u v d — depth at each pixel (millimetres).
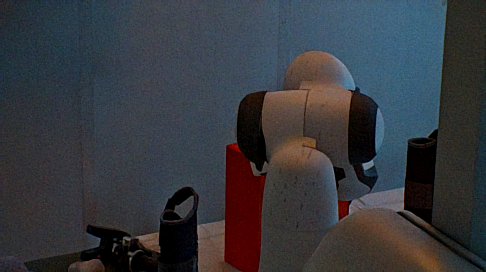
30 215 3726
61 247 3798
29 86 3609
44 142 3677
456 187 1105
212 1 3773
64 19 3594
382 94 4126
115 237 2822
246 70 3888
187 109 3843
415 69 4151
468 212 1095
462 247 1102
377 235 1122
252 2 3829
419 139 2968
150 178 3858
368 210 1163
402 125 4195
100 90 3703
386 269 1085
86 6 3609
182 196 2603
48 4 3561
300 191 1946
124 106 3751
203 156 3913
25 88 3605
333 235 1149
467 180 1090
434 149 2922
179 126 3848
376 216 1151
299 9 3903
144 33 3710
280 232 1961
